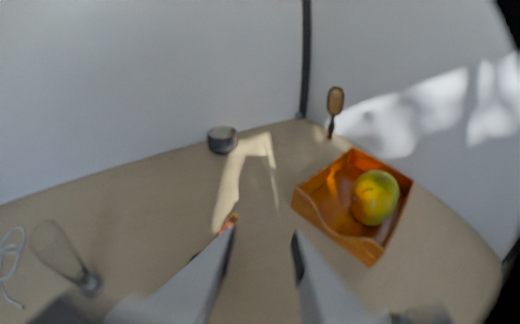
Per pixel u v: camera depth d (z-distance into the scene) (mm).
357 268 313
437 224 326
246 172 627
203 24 597
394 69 486
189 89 688
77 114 533
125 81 572
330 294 51
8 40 274
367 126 670
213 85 722
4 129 384
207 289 56
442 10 207
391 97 535
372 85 595
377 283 267
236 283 329
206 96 730
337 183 542
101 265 343
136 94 609
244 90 790
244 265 363
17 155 447
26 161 477
